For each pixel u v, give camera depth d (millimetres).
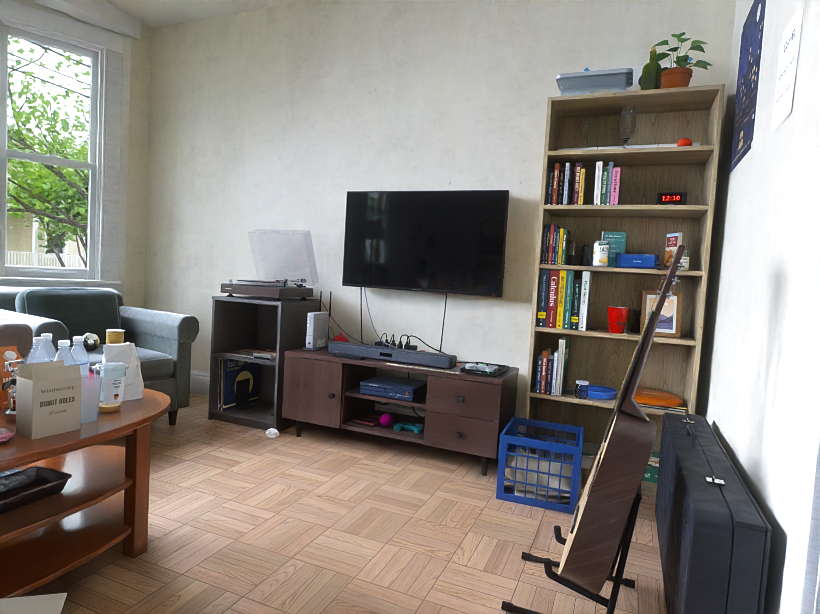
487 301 2900
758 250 1581
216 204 3624
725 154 2338
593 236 2645
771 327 1371
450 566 1686
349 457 2620
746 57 2022
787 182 1336
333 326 3290
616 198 2386
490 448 2406
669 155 2325
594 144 2629
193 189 3700
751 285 1633
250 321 3370
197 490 2137
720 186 2403
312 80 3292
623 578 1642
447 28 2939
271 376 3405
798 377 1130
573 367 2703
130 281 3801
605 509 1371
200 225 3686
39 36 3368
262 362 2950
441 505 2132
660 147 2263
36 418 1322
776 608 1146
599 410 2660
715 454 1607
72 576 1516
